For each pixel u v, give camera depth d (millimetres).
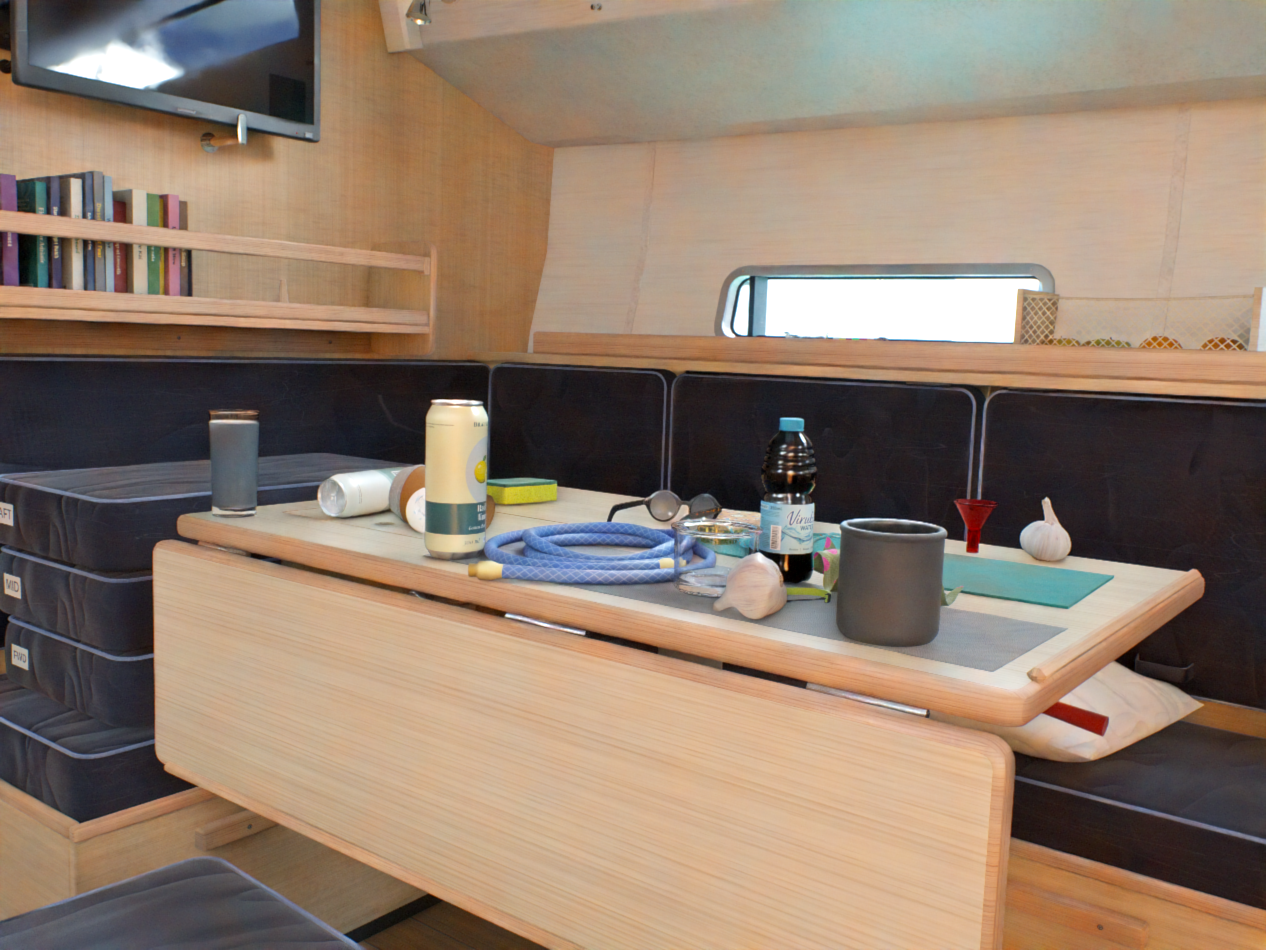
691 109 2367
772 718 892
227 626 1344
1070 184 2147
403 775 1168
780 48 2054
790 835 889
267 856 1630
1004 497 1896
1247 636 1684
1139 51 1824
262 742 1316
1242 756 1557
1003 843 793
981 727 1541
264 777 1319
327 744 1242
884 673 864
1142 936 1348
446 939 1854
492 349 2680
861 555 907
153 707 1526
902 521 968
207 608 1367
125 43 1822
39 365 1783
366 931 1842
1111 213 2106
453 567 1180
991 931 797
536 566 1153
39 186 1704
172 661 1424
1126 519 1775
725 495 2230
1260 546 1664
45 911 1054
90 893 1099
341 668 1218
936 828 814
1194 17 1709
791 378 2141
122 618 1490
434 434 1196
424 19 2206
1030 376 1829
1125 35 1791
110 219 1769
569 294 2738
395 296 2320
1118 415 1778
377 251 2344
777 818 895
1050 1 1748
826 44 2007
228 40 1964
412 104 2420
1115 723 1494
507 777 1076
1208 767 1507
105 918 1034
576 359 2405
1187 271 2022
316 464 1859
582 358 2395
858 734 847
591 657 1002
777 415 2148
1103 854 1411
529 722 1053
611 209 2699
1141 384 1728
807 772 876
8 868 1519
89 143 1886
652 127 2492
